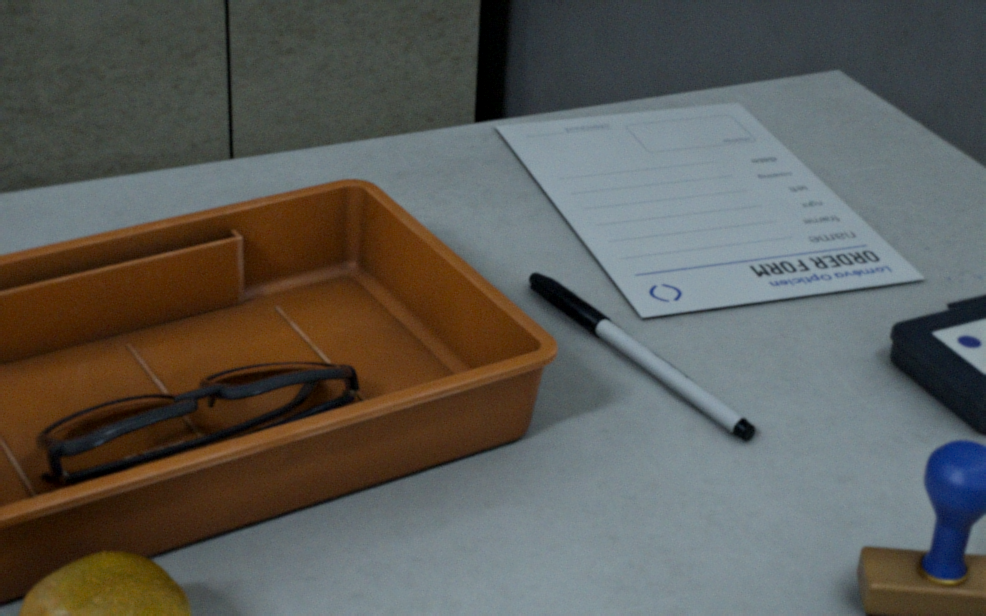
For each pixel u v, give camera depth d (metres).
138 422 0.650
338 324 0.776
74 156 2.032
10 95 1.963
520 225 0.871
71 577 0.558
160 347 0.752
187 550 0.640
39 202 0.866
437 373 0.746
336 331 0.771
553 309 0.802
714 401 0.728
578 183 0.909
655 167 0.930
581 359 0.766
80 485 0.597
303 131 2.145
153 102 2.041
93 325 0.750
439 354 0.758
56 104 1.991
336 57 2.114
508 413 0.695
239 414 0.712
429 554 0.645
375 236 0.799
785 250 0.858
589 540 0.657
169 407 0.659
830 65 1.629
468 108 2.230
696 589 0.636
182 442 0.675
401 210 0.782
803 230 0.877
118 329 0.758
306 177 0.905
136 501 0.613
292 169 0.912
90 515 0.605
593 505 0.676
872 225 0.890
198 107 2.069
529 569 0.641
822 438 0.723
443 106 2.213
